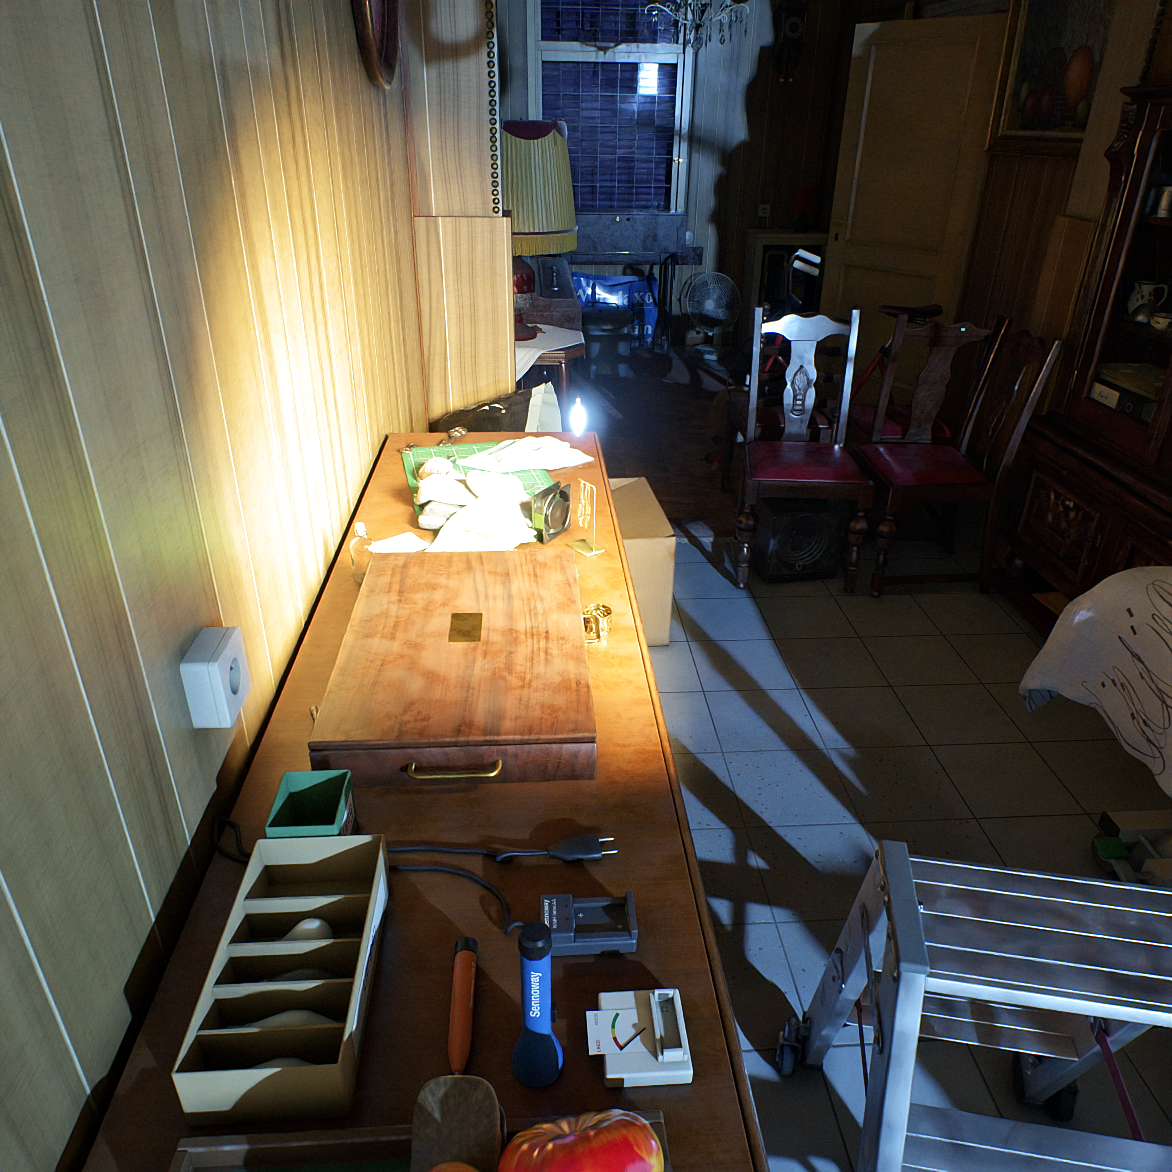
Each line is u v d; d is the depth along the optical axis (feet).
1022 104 12.794
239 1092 2.207
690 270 22.284
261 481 3.887
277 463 4.139
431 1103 2.093
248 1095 2.215
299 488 4.524
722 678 9.399
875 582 10.911
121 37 2.606
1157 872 6.227
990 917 3.497
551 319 14.620
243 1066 2.377
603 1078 2.389
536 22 19.764
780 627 10.360
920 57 14.439
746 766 8.127
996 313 13.689
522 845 3.149
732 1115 2.305
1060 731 8.663
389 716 3.442
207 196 3.291
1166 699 5.982
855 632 10.284
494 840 3.168
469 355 9.927
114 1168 2.166
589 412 17.691
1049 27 12.054
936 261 15.159
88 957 2.315
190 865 3.008
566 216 11.672
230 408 3.502
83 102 2.374
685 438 16.347
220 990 2.432
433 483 5.572
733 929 6.490
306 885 2.958
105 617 2.444
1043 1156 3.401
